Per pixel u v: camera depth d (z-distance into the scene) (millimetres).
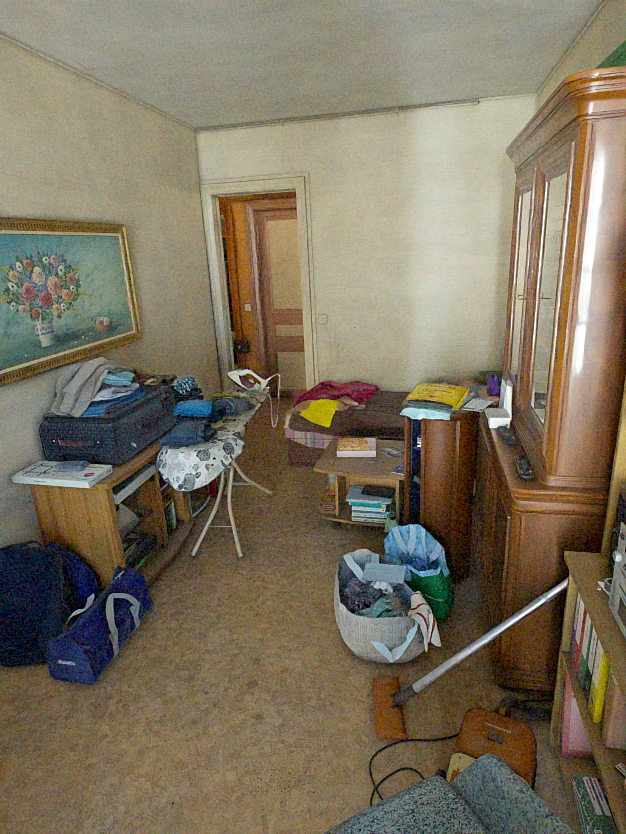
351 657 2346
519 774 1601
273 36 2728
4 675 2345
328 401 4361
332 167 4512
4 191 2574
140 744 1980
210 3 2332
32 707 2169
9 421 2632
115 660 2399
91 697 2203
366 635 2197
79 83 3107
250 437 5184
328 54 3022
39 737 2030
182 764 1894
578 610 1629
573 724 1743
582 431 1800
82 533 2723
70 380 2839
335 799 1747
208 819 1705
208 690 2208
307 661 2336
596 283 1647
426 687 2168
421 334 4808
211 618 2643
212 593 2837
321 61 3130
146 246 3879
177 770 1872
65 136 2996
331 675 2253
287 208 5744
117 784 1834
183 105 3905
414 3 2434
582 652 1596
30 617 2386
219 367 5279
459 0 2427
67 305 3008
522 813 1108
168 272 4215
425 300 4706
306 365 5112
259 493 3978
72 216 3068
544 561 1944
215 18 2484
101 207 3338
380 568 2455
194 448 2758
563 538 1901
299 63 3145
